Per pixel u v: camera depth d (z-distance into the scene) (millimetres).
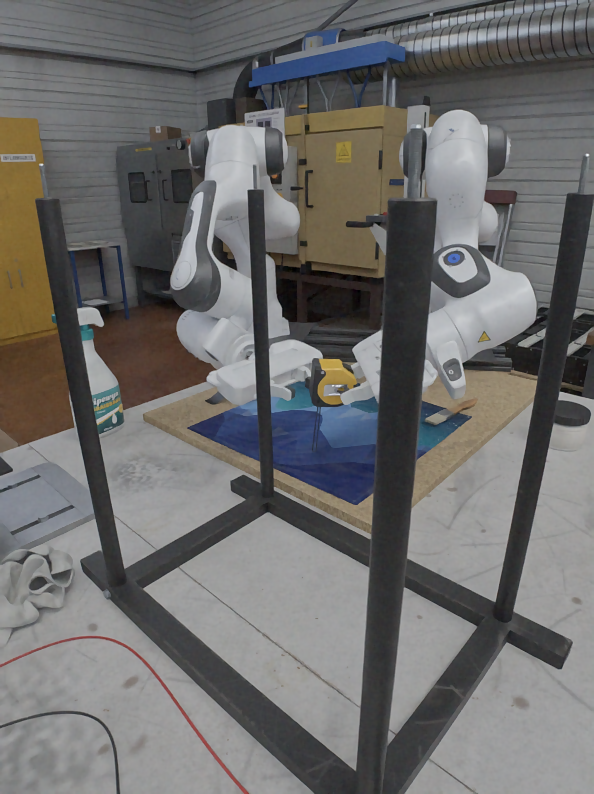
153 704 509
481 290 742
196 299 867
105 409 1049
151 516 810
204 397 1212
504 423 1078
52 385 3704
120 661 558
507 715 491
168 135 4988
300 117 3748
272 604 637
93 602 640
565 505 819
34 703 507
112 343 4666
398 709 502
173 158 4713
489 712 495
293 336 1547
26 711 499
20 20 4420
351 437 1010
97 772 444
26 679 534
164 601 642
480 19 3402
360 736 363
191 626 605
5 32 4357
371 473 885
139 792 429
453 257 767
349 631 596
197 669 526
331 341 1531
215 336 856
